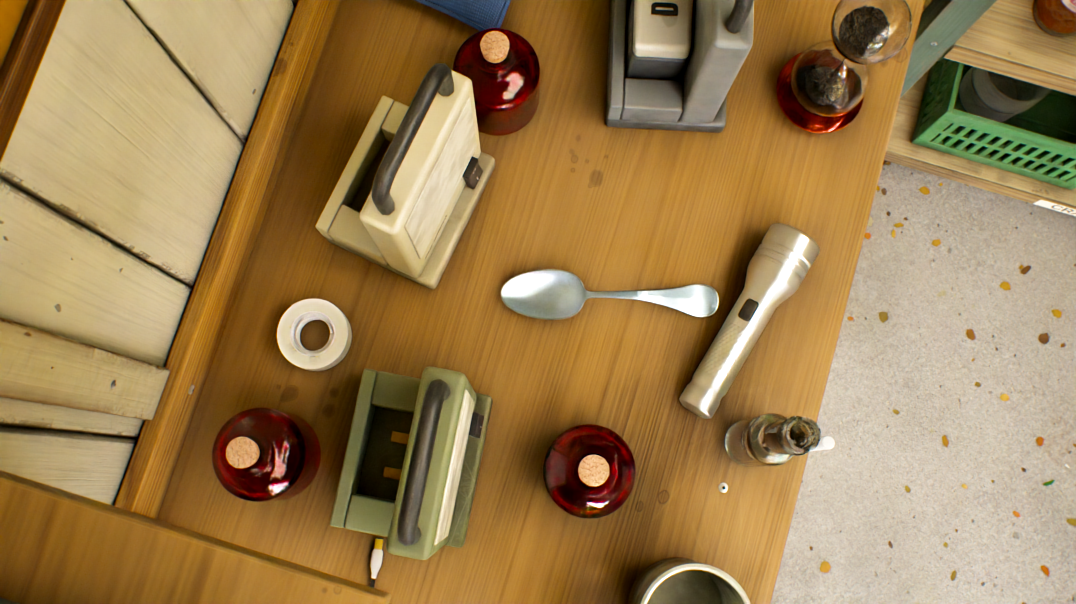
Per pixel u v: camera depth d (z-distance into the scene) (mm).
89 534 473
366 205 670
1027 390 1731
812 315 839
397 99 865
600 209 851
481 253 844
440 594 799
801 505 1696
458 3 853
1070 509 1700
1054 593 1677
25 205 523
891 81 873
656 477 816
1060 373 1737
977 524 1694
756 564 806
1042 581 1680
